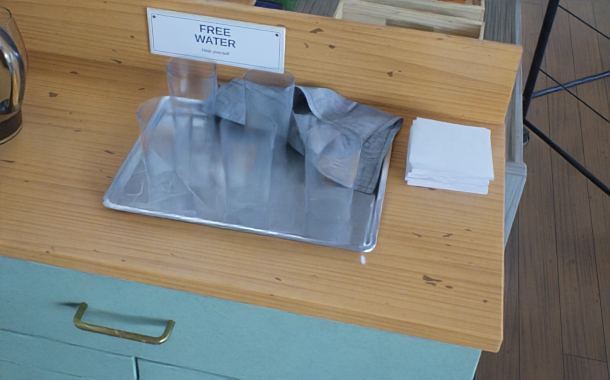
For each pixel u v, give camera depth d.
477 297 0.944
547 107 2.790
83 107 1.200
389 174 1.112
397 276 0.964
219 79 1.270
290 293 0.935
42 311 1.059
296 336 0.979
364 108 1.207
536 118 2.735
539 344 1.981
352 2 1.626
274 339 0.992
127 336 0.989
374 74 1.203
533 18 3.288
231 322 0.988
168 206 1.038
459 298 0.941
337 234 1.013
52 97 1.216
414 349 0.947
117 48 1.274
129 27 1.243
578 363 1.942
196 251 0.980
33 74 1.262
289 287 0.942
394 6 1.660
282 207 1.047
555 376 1.909
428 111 1.225
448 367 0.955
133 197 1.048
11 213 1.016
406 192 1.084
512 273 2.164
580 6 3.390
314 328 0.962
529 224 2.319
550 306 2.079
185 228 1.010
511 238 2.270
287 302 0.935
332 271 0.965
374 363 0.980
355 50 1.184
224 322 0.991
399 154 1.148
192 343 1.033
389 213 1.050
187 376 1.084
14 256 0.990
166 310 1.001
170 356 1.062
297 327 0.967
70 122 1.170
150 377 1.105
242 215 1.032
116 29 1.251
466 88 1.185
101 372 1.123
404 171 1.119
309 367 1.013
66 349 1.104
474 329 0.906
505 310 2.061
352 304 0.926
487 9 1.843
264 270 0.961
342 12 1.644
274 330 0.980
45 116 1.178
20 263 1.003
